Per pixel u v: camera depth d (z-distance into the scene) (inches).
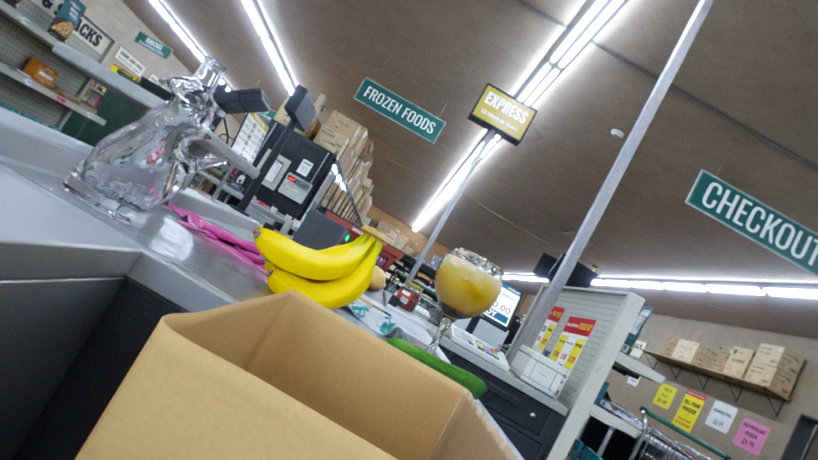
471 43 195.24
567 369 88.02
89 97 348.27
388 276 849.01
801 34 114.25
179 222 34.11
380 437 19.35
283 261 25.54
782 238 160.52
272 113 441.80
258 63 397.08
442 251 886.25
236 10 306.86
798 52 119.17
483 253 714.98
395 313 68.60
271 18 287.37
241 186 270.71
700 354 366.64
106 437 7.38
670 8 127.33
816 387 283.62
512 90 213.17
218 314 10.74
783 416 293.22
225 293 20.99
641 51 147.91
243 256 35.33
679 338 397.41
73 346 19.06
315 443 7.53
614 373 486.81
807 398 285.16
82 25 112.89
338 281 28.25
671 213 243.53
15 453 19.35
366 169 458.96
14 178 19.93
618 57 154.85
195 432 7.46
